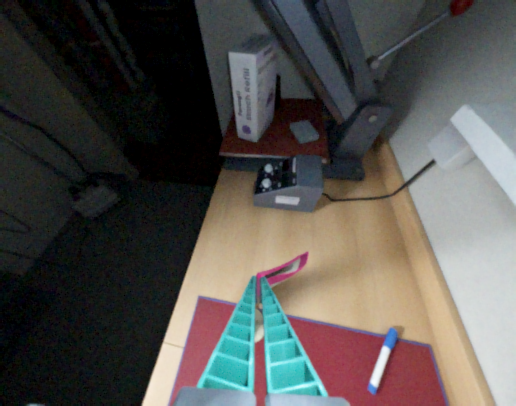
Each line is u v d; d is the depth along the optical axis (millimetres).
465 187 388
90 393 1014
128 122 2047
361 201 604
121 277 1363
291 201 543
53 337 1180
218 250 548
